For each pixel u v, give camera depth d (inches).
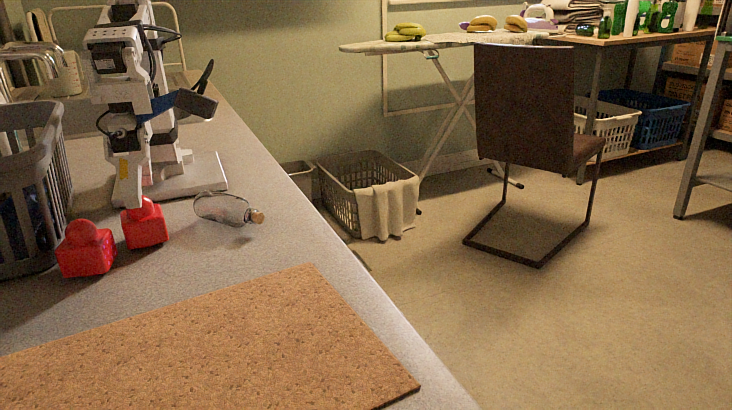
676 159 128.37
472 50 115.74
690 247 87.91
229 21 91.75
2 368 15.51
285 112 103.04
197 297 18.74
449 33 104.43
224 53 93.59
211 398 14.13
